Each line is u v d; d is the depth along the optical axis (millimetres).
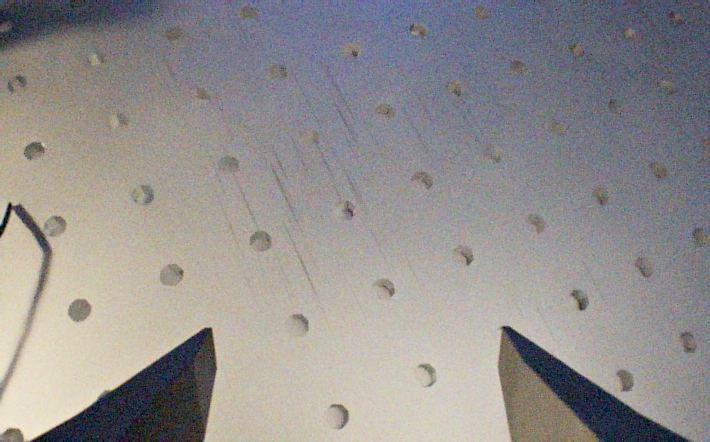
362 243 341
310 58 387
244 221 339
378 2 412
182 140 354
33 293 309
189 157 350
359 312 326
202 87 370
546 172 374
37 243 320
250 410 299
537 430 101
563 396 93
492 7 423
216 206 340
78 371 297
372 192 355
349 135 368
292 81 379
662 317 344
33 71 361
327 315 323
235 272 327
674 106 408
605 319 340
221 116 363
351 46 400
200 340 116
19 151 340
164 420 97
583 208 367
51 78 361
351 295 329
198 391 111
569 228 360
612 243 360
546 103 395
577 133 389
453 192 361
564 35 421
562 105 396
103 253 322
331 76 384
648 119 401
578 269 350
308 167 356
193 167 348
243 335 314
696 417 323
